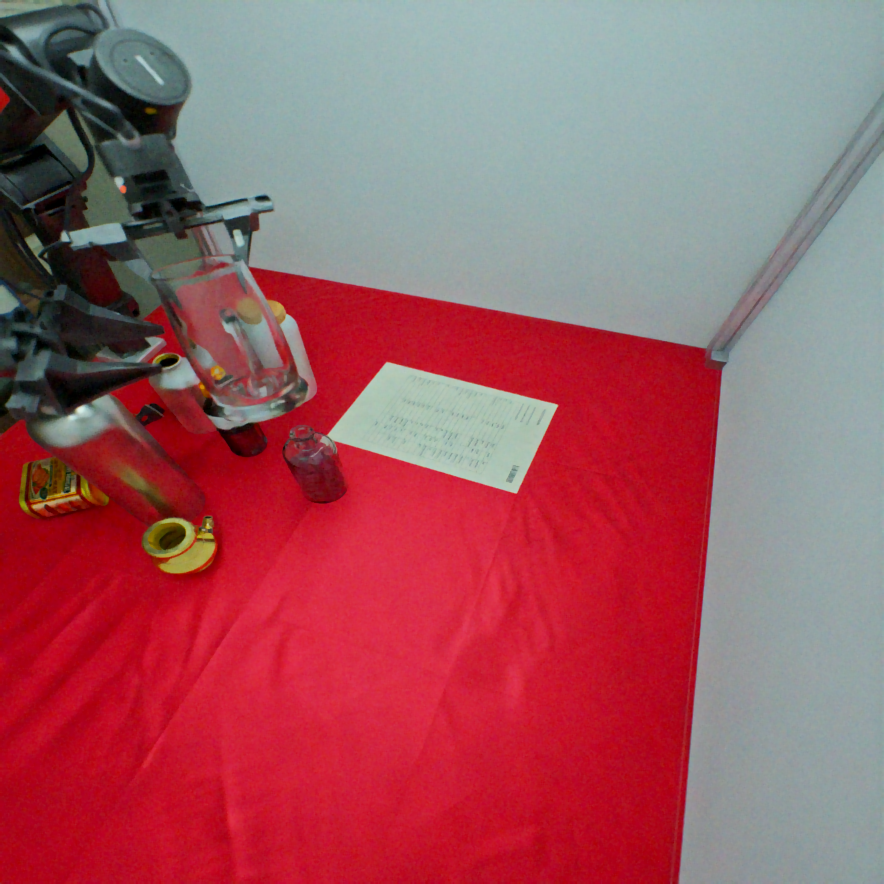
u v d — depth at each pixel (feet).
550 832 1.655
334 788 1.730
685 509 2.427
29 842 1.635
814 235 2.312
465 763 1.776
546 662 1.989
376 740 1.820
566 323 3.303
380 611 2.118
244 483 2.520
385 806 1.699
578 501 2.456
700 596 2.157
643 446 2.667
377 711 1.880
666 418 2.790
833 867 1.041
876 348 1.553
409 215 2.957
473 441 2.687
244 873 1.590
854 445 1.490
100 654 2.006
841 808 1.081
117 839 1.643
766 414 2.180
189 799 1.710
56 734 1.831
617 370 3.028
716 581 2.081
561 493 2.485
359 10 2.163
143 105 1.271
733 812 1.437
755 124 2.099
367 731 1.838
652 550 2.292
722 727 1.647
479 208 2.790
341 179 2.883
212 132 2.864
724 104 2.072
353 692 1.921
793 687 1.375
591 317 3.208
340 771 1.761
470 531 2.355
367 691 1.923
